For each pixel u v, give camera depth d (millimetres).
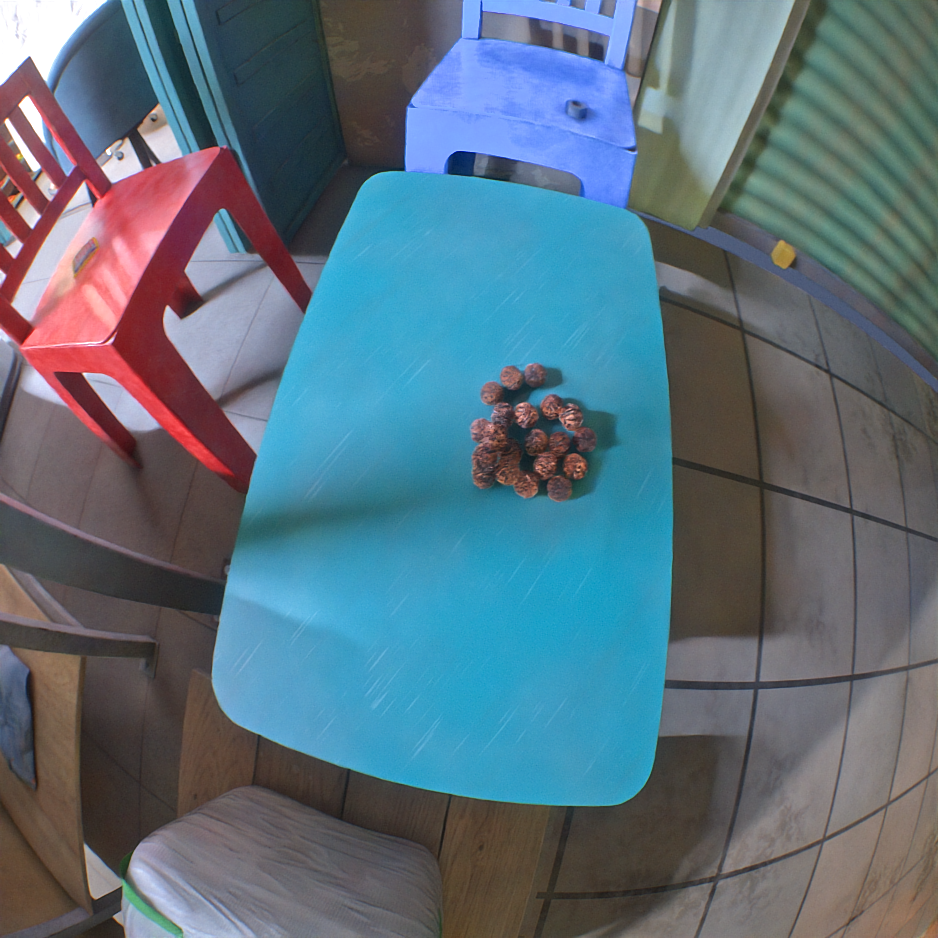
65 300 374
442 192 459
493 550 321
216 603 548
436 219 441
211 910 166
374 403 361
